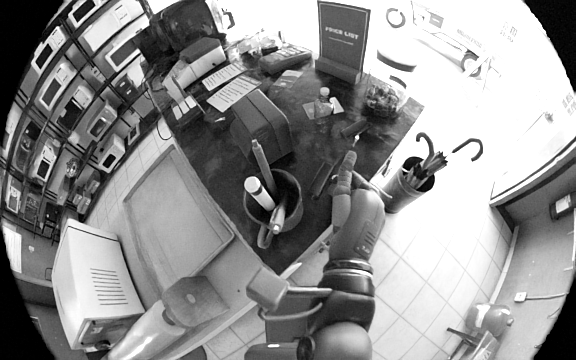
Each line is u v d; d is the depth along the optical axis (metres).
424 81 1.784
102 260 0.329
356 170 0.329
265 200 0.222
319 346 0.114
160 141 1.847
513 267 0.664
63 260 0.195
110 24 0.593
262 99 0.292
